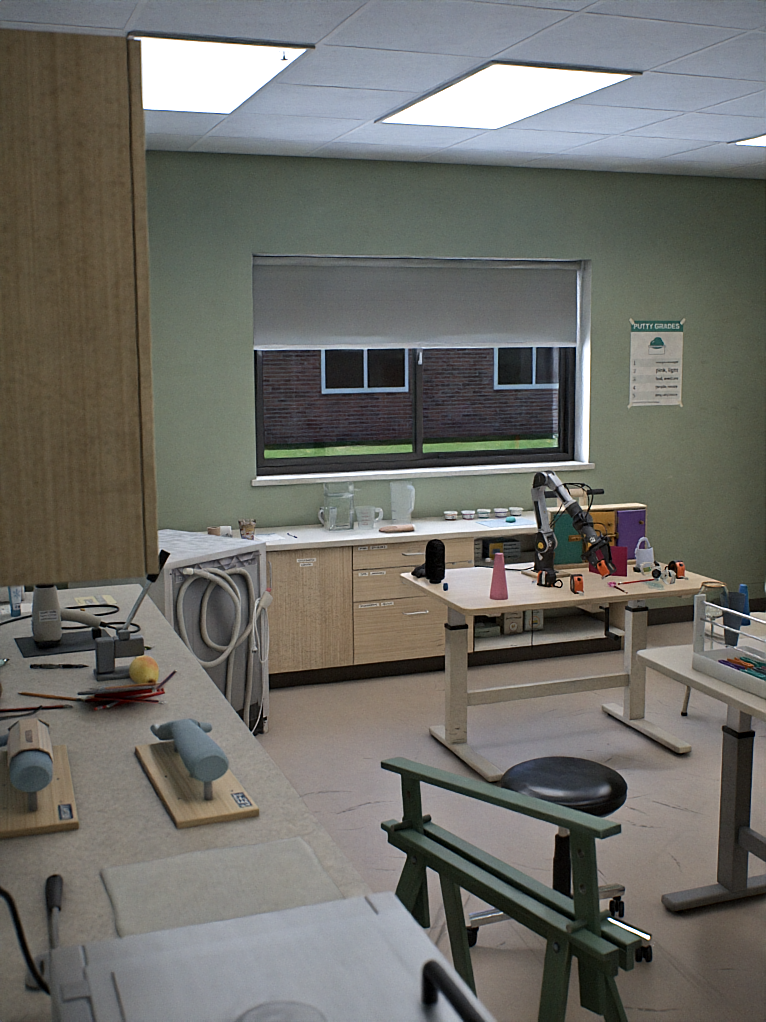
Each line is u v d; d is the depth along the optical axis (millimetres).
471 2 3291
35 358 1540
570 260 6841
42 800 2159
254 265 6206
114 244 1555
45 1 3244
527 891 2307
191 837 2034
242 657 5122
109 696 2791
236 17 3433
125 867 1908
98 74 1520
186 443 6094
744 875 3656
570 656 6529
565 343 6876
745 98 4654
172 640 3365
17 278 1519
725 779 3648
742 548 7381
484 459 6869
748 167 6589
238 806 2128
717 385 7157
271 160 6049
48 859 1949
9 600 3860
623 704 5341
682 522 7201
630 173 6765
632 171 6744
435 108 4799
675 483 7147
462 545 6145
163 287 5948
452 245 6450
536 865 3951
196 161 5921
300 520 6361
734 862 3636
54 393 1555
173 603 4759
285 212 6110
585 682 5209
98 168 1536
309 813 2135
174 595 4760
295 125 5211
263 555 5176
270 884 1849
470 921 3402
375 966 1262
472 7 3347
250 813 2115
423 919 2588
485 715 5525
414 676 6168
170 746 2444
